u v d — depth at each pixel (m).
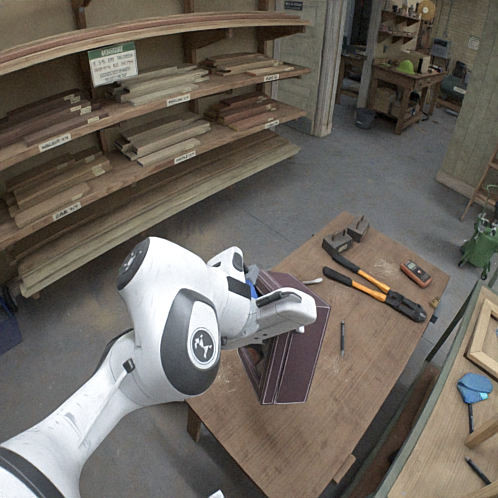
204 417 0.814
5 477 0.151
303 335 0.554
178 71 1.951
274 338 0.544
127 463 1.315
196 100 2.334
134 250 0.361
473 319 0.984
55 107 1.499
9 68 1.019
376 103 4.535
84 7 1.511
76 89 1.601
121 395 0.351
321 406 0.838
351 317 1.067
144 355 0.314
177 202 2.133
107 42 1.274
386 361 0.936
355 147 3.939
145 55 1.963
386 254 1.307
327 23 3.221
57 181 1.615
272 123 2.428
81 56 1.608
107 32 1.328
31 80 1.511
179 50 2.126
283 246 2.474
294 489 0.677
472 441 0.648
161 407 1.538
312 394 0.866
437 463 0.652
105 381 0.347
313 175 3.320
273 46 2.742
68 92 1.566
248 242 2.501
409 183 3.310
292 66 2.449
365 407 0.829
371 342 0.990
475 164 2.965
